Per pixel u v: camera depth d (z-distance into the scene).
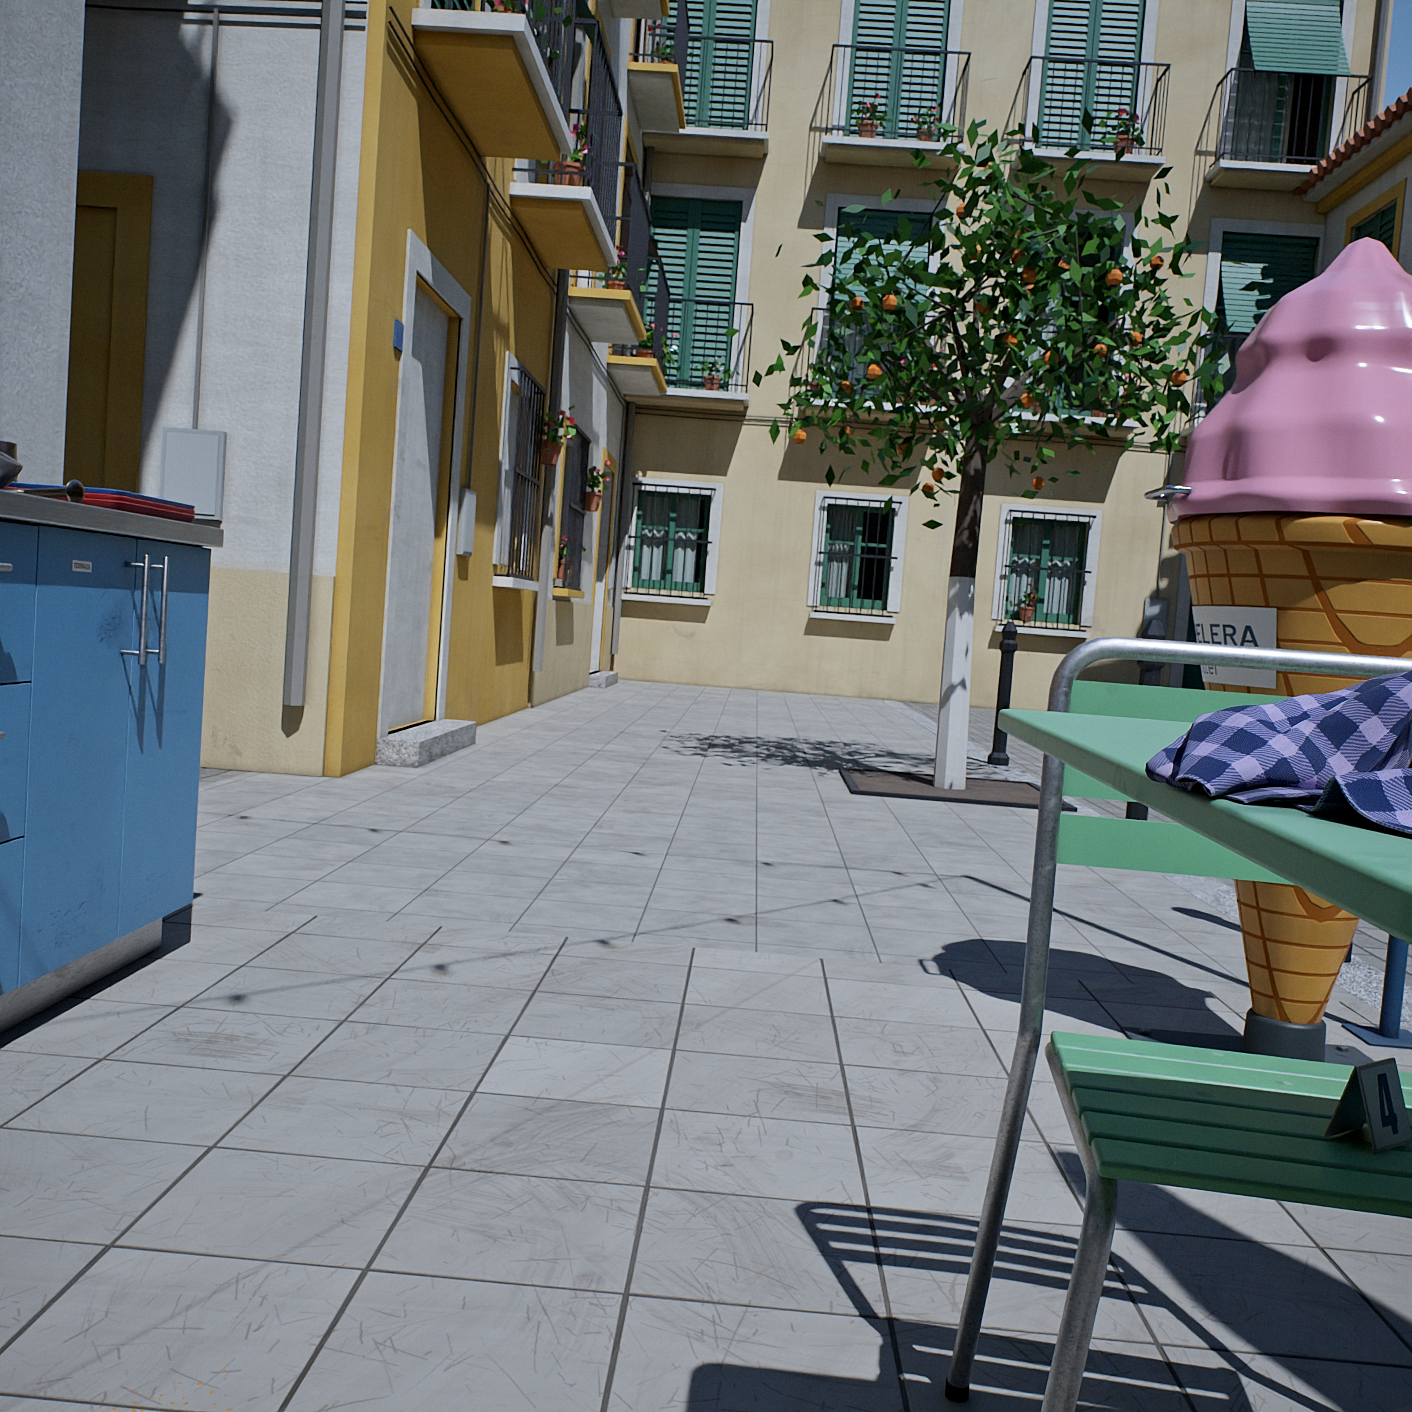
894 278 6.801
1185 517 2.571
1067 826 1.334
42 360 3.177
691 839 4.929
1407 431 2.277
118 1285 1.533
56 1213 1.691
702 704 12.778
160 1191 1.774
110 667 2.483
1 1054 2.229
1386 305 2.368
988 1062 2.578
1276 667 1.336
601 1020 2.661
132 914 2.653
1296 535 2.330
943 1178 2.009
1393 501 2.251
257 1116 2.049
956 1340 1.418
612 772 6.810
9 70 2.954
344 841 4.374
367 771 6.141
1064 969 3.374
